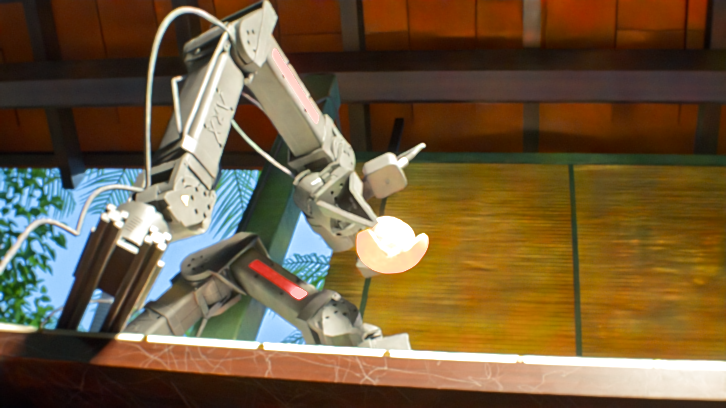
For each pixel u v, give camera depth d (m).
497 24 2.690
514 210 2.289
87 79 2.736
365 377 0.640
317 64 2.617
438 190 2.398
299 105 1.066
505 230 2.233
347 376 0.643
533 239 2.190
